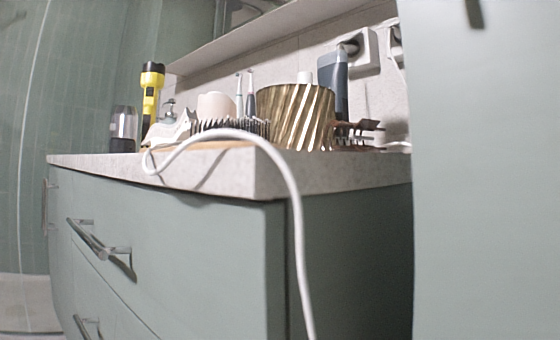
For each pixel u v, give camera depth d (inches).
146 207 11.86
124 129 18.57
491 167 6.52
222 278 7.86
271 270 7.04
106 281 14.87
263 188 7.15
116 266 13.78
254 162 7.12
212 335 7.73
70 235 23.40
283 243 7.50
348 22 30.57
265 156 7.39
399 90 25.62
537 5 6.37
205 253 8.57
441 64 7.86
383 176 11.13
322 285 8.07
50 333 32.42
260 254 7.07
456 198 6.92
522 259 5.53
